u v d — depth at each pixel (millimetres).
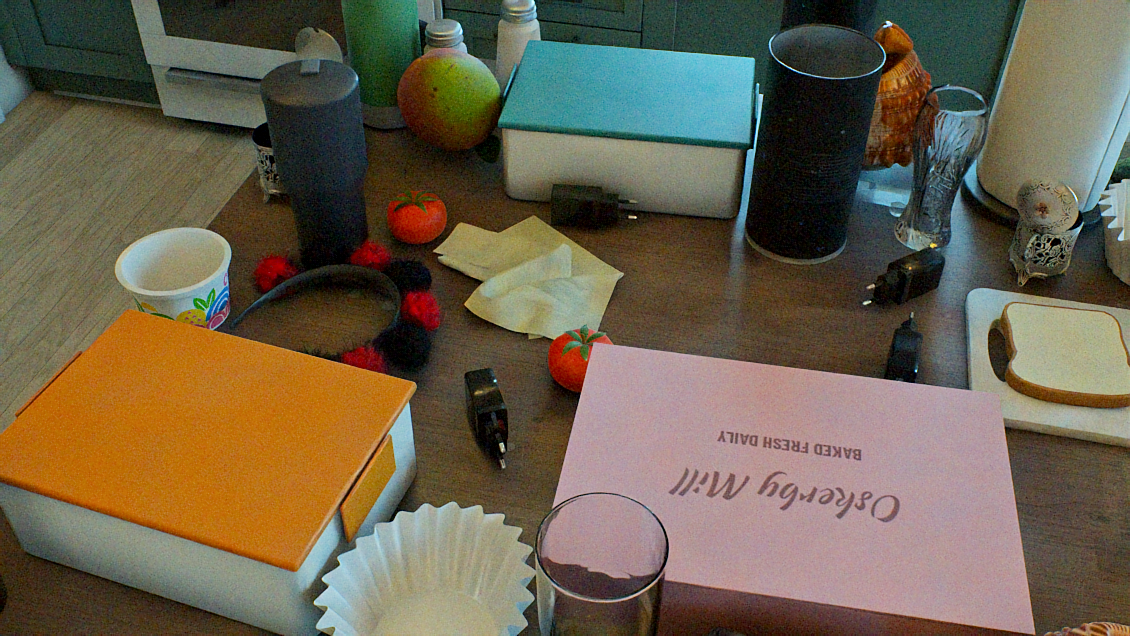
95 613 770
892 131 1087
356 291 1035
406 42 1189
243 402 795
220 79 2750
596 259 1078
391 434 796
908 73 1077
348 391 806
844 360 981
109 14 2787
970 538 749
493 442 871
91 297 2424
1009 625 698
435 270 1061
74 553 777
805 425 823
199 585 748
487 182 1174
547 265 1042
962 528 755
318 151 979
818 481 783
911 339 947
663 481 780
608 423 820
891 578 723
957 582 722
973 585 720
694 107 1116
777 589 714
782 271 1073
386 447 774
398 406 796
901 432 820
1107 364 949
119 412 785
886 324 1018
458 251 1079
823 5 1174
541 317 998
